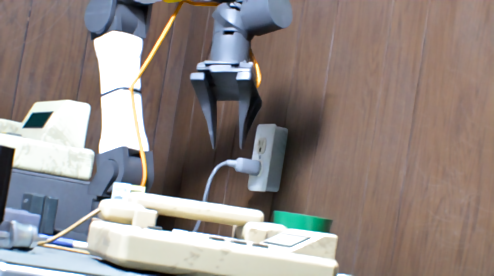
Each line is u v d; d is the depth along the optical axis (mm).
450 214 1636
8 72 2465
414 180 1730
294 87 2124
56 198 1884
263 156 2115
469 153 1622
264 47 2265
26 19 2481
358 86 1923
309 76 2080
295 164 2069
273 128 2102
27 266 1028
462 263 1591
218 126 2392
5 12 2463
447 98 1692
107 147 1964
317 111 2032
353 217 1865
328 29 2048
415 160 1737
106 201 1322
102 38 2016
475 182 1598
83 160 2077
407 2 1834
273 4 1804
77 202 2064
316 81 2054
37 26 2490
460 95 1665
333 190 1935
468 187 1610
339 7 2027
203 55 2527
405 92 1794
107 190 1947
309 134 2043
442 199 1659
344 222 1886
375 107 1864
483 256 1553
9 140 2020
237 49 1828
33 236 1228
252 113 1862
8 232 1215
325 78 2027
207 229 2351
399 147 1782
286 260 1209
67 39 2517
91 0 2032
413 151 1746
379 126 1843
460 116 1656
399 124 1793
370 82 1891
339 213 1905
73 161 2070
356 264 1832
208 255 1187
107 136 1975
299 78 2113
